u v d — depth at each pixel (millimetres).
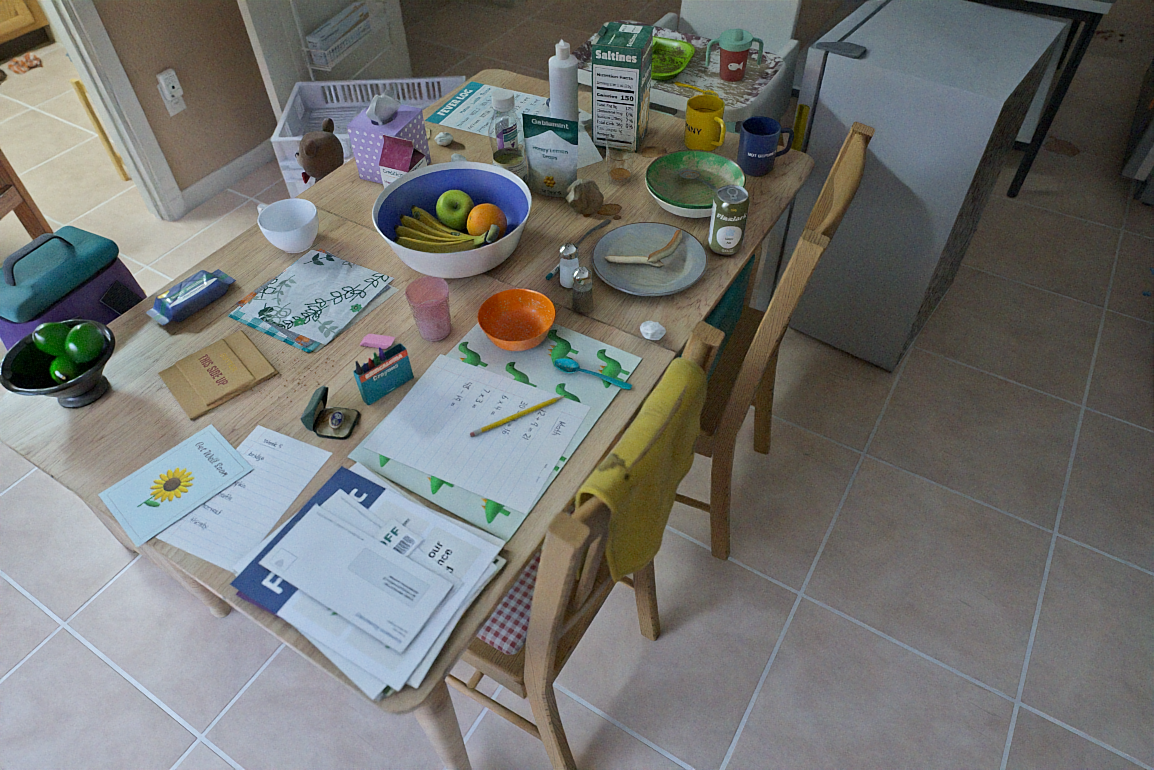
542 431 1165
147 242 2757
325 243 1501
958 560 1833
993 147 1798
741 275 1552
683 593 1789
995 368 2254
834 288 2178
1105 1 2304
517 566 1014
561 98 1651
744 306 1780
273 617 972
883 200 1922
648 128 1773
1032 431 2093
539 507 1076
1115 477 1985
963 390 2199
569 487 1098
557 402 1204
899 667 1662
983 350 2305
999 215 2763
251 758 1562
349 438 1167
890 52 1781
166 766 1555
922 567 1822
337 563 1004
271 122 3057
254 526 1064
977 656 1675
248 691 1655
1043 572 1807
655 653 1694
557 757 1413
